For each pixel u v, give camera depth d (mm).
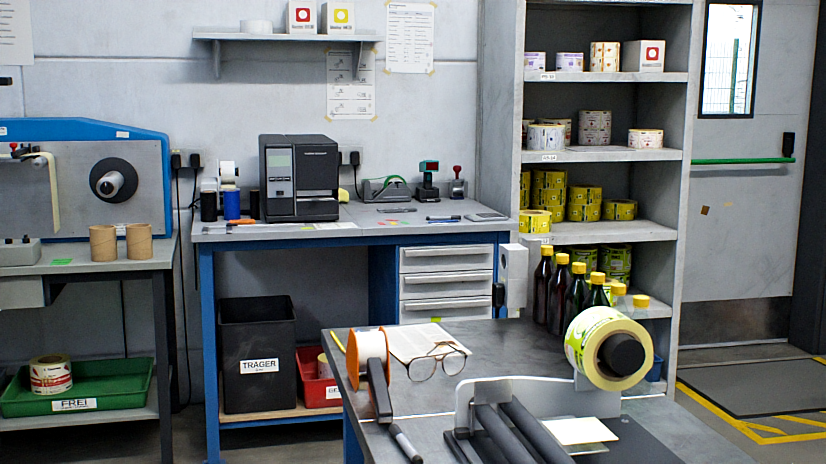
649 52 3474
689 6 3416
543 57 3379
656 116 3706
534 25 3717
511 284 2085
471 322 2062
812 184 4356
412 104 3679
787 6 4224
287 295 3487
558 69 3439
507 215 3437
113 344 3579
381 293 3427
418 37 3629
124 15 3350
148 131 3332
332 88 3586
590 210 3740
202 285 2973
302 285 3718
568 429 1293
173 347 3549
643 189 3843
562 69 3423
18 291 2852
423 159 3736
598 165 3910
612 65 3440
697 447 1382
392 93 3650
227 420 3139
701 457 1346
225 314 3443
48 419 3002
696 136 4243
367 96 3626
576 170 3890
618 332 1319
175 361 3562
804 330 4457
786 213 4446
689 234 4338
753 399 3786
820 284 4336
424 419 1486
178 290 3599
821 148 4281
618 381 1336
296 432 3424
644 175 3830
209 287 2980
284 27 3497
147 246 2943
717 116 4246
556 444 1218
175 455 3213
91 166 3188
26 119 3162
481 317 3235
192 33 3228
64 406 3039
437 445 1383
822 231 4296
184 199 3535
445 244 3149
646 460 1308
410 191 3616
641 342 1332
